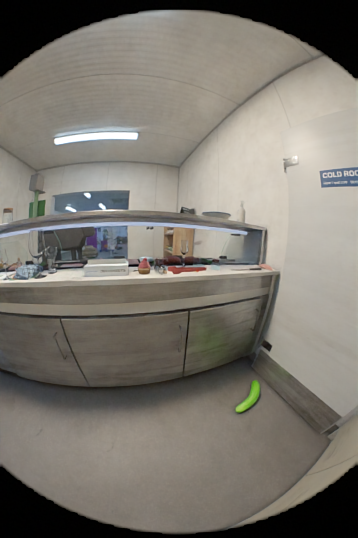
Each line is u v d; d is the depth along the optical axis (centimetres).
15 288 45.7
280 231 94.0
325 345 50.7
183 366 92.2
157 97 88.9
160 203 314.3
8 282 40.7
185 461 34.9
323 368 47.2
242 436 47.8
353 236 37.3
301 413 47.1
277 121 61.9
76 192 246.8
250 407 69.9
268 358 93.7
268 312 108.0
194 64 38.9
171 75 55.0
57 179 217.5
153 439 49.7
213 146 161.4
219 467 28.6
